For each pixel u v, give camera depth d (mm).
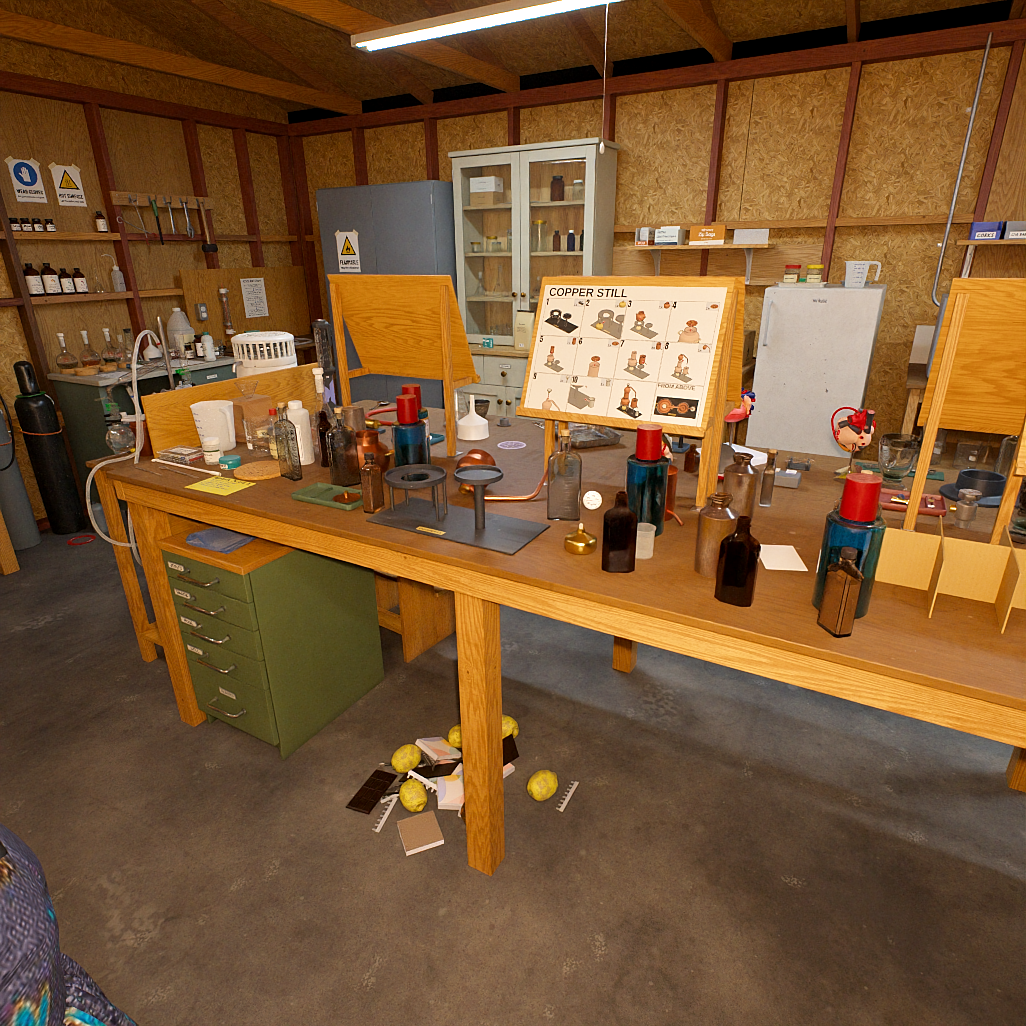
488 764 1516
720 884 1620
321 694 2133
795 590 1172
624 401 1457
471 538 1391
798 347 3056
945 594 1151
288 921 1546
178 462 1949
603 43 3460
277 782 1953
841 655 988
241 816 1837
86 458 3771
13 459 3241
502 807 1631
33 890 820
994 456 3103
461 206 3921
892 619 1077
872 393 3517
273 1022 1343
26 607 2952
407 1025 1334
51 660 2561
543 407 1550
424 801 1824
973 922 1521
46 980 801
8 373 3579
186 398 2074
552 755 2042
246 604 1813
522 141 3998
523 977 1419
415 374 2083
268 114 4662
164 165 4100
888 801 1855
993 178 2924
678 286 1410
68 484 3665
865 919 1531
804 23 3100
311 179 4869
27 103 3435
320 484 1711
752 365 3434
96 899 1606
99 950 1487
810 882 1622
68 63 3561
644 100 3592
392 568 1429
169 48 4000
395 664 2504
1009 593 1030
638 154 3698
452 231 4048
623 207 3834
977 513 1495
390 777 1954
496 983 1409
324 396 2409
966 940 1481
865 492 1011
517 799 1880
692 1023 1331
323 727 2171
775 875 1641
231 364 4112
